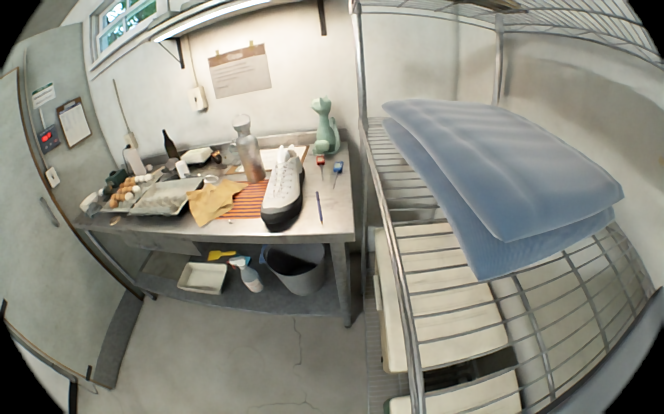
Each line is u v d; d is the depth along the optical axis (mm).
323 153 875
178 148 1034
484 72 587
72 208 676
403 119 350
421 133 286
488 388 285
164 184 749
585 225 145
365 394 723
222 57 755
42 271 322
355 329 1056
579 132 259
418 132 295
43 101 319
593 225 142
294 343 999
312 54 771
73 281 551
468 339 431
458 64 750
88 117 759
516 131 263
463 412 71
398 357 433
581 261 256
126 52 622
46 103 351
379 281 680
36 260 295
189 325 1045
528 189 145
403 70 799
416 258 704
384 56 767
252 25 675
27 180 286
